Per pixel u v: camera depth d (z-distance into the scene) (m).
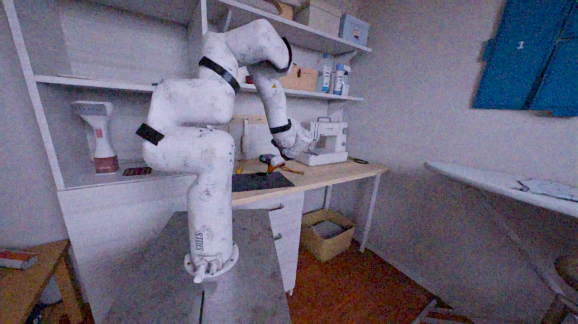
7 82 0.750
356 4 1.527
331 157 1.376
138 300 0.362
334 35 1.219
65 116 0.708
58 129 0.648
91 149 0.912
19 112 0.786
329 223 1.757
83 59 0.822
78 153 0.781
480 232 1.065
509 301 0.998
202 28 0.727
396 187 1.427
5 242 0.864
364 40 1.362
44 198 0.891
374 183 1.445
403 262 1.440
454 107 1.104
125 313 0.339
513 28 0.889
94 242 0.714
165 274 0.420
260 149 1.422
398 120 1.368
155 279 0.406
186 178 0.825
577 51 0.759
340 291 1.261
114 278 0.782
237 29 0.462
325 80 1.381
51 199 0.905
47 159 0.863
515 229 0.956
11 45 0.732
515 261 0.966
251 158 1.403
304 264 1.462
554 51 0.803
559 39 0.801
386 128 1.446
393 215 1.468
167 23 0.934
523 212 0.929
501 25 0.918
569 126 0.802
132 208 0.749
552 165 0.846
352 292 1.260
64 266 0.900
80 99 0.849
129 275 0.809
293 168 1.242
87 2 0.785
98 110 0.690
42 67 0.597
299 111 1.515
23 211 0.867
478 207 1.061
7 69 0.742
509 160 0.949
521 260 0.949
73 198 0.649
